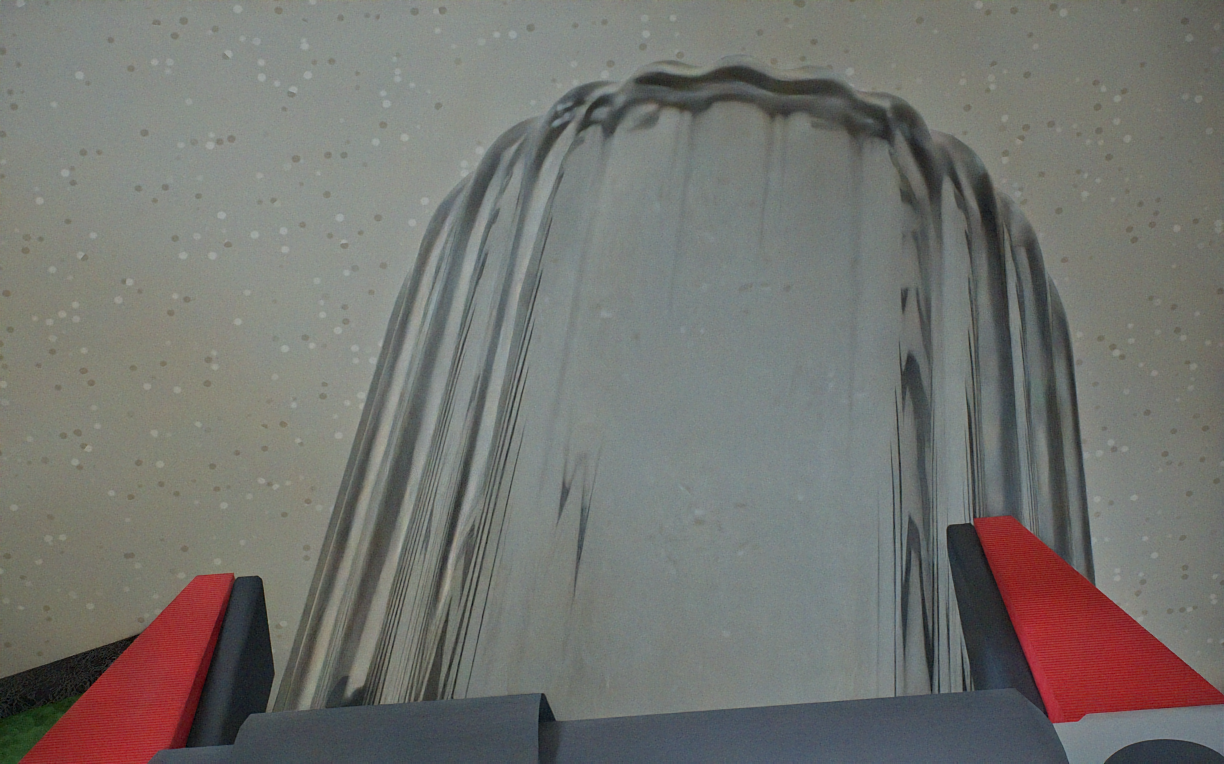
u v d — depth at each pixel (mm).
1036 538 173
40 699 300
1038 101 284
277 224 281
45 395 288
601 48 275
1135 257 295
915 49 279
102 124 273
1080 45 281
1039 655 154
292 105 274
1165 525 315
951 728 97
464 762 95
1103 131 287
